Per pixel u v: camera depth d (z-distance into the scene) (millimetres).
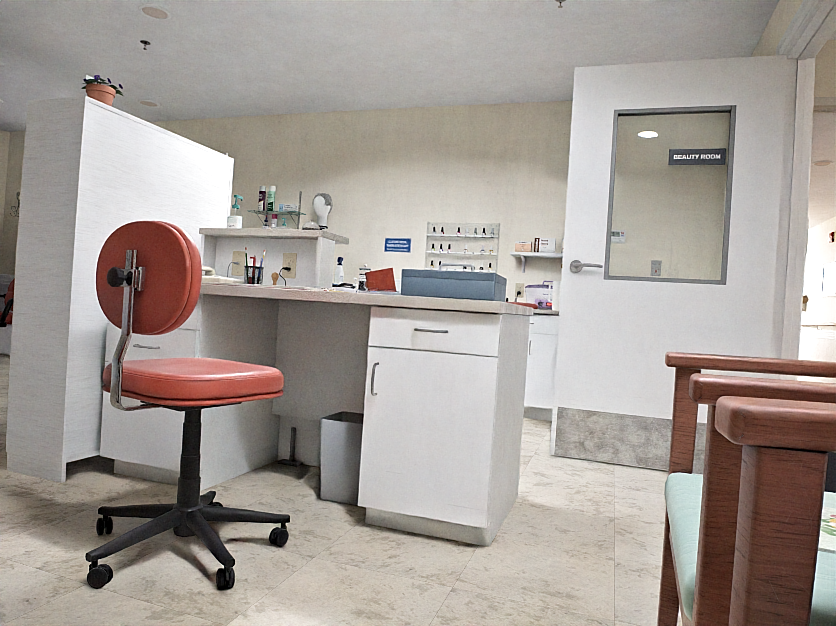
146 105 5351
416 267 4978
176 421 2107
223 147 5605
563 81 4232
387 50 3918
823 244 8592
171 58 4253
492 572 1637
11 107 5619
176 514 1579
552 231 4630
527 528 2001
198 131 5700
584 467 2892
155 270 1420
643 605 1489
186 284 1365
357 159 5163
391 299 1828
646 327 2930
